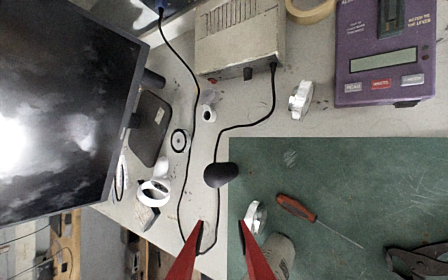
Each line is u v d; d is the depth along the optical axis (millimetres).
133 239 1513
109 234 1642
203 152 430
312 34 293
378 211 242
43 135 329
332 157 273
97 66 341
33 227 1193
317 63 288
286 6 295
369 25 223
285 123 317
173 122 495
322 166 281
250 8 287
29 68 275
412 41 201
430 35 193
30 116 302
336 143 270
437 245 205
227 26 316
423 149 218
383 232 238
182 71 476
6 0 230
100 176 462
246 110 363
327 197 276
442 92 211
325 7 262
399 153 230
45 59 283
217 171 303
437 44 214
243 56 292
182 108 474
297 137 303
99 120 392
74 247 964
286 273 240
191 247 99
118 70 373
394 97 209
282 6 286
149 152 539
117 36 342
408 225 225
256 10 283
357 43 230
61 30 281
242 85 369
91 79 344
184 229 465
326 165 278
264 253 258
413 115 225
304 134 299
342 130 268
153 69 553
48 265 1159
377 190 242
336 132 272
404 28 205
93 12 448
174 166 491
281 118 321
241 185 365
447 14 209
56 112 327
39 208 385
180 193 476
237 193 370
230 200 380
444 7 211
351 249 258
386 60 213
